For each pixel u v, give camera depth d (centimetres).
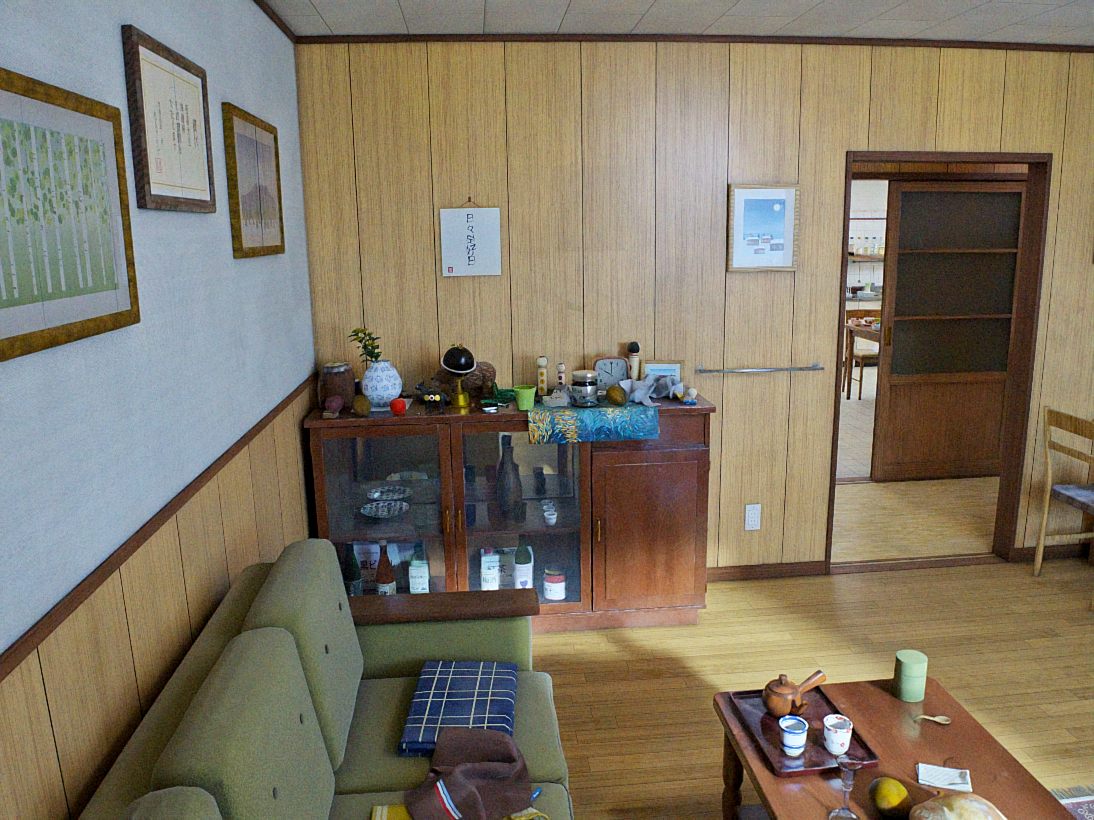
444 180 346.8
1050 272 377.8
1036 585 379.2
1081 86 360.8
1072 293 380.9
